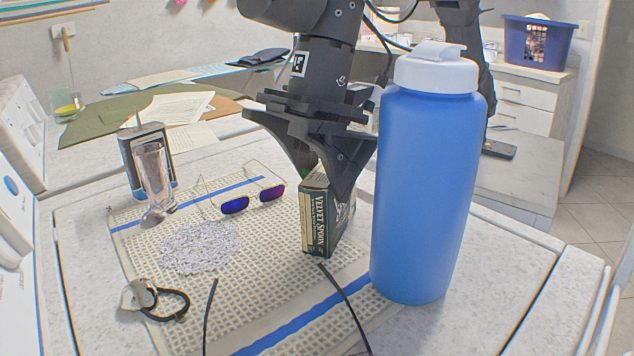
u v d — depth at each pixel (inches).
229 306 12.53
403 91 9.74
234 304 12.62
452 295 12.74
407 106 9.14
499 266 13.97
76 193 20.89
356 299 12.75
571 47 71.32
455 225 10.50
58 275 13.84
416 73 8.97
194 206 19.05
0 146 18.14
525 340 10.39
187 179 22.32
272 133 14.05
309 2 10.07
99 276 13.89
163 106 39.07
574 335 10.18
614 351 42.07
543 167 23.95
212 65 77.36
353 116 12.72
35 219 17.23
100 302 12.50
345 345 10.89
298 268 14.42
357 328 11.51
